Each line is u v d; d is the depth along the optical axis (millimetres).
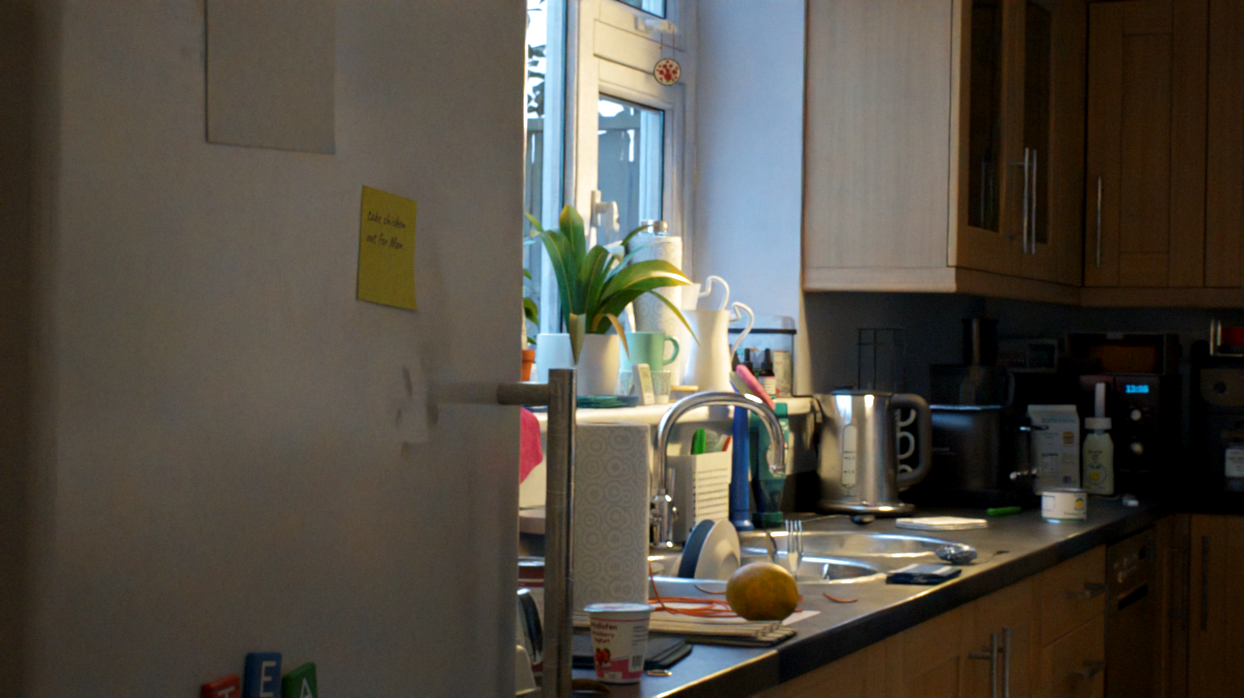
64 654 1160
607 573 2594
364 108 1448
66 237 1156
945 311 5533
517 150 1668
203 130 1273
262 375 1337
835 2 4413
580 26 3960
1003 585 3385
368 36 1452
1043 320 5871
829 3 4418
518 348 1675
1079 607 4072
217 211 1288
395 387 1494
